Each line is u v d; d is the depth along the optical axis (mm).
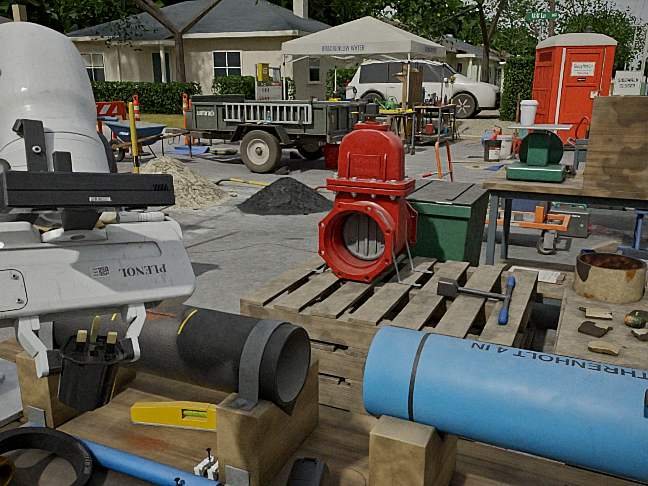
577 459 674
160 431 1007
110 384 481
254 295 2670
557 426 666
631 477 662
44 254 487
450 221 3296
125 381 1160
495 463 926
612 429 644
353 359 2466
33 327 465
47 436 901
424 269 3048
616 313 2515
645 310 2550
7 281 461
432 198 3350
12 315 456
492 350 733
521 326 2591
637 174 2839
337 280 2881
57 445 907
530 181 3165
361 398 2496
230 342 879
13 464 871
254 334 873
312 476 813
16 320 469
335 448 960
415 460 707
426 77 17988
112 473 900
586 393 664
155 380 1177
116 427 1019
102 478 889
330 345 2513
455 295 2736
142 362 945
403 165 2816
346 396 2525
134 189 469
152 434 998
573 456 673
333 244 2899
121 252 524
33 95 510
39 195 426
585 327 2321
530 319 3020
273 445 876
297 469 828
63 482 881
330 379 2539
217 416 850
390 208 2811
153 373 959
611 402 652
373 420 1040
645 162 2814
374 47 12857
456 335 2256
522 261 3761
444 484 840
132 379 1181
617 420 644
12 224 469
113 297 502
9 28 533
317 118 8840
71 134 510
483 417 700
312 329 2514
